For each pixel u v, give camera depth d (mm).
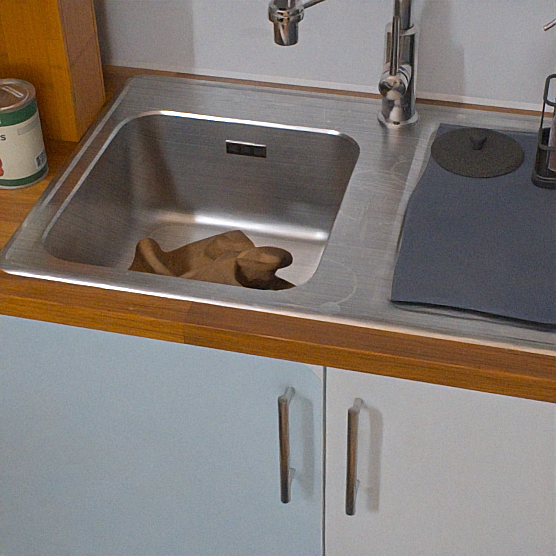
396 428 1227
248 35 1539
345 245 1270
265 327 1169
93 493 1434
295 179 1515
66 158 1429
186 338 1189
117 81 1581
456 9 1441
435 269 1233
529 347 1130
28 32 1373
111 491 1422
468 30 1454
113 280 1228
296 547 1396
